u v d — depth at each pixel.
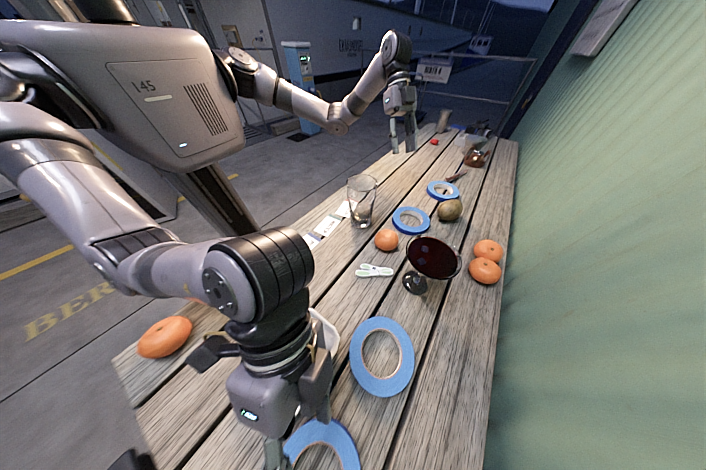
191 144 0.440
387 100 0.457
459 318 0.382
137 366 0.312
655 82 0.328
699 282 0.166
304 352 0.154
